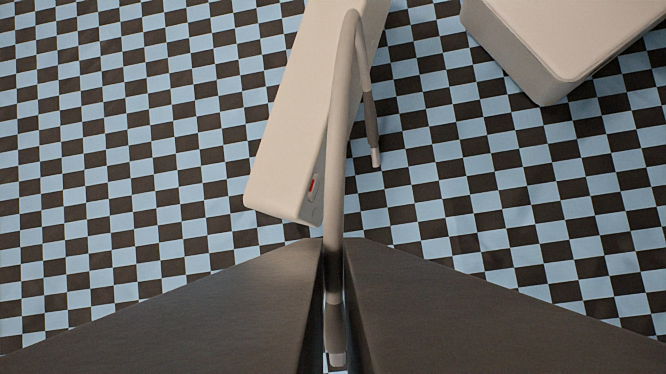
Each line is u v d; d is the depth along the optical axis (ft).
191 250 0.909
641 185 0.811
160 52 0.985
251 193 0.673
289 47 0.944
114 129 0.973
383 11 0.860
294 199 0.663
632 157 0.820
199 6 0.988
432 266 0.232
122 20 1.010
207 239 0.908
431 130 0.878
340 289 0.381
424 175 0.867
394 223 0.861
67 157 0.979
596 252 0.805
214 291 0.182
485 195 0.846
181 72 0.971
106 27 1.013
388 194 0.871
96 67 1.002
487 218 0.839
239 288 0.187
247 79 0.947
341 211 0.352
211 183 0.924
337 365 0.447
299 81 0.688
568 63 0.726
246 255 0.892
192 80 0.964
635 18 0.721
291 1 0.959
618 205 0.811
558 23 0.737
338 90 0.370
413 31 0.912
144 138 0.960
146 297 0.908
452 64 0.891
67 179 0.971
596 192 0.819
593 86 0.847
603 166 0.824
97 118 0.983
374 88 0.906
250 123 0.932
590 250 0.806
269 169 0.674
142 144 0.959
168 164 0.944
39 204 0.972
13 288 0.951
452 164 0.862
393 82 0.902
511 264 0.821
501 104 0.866
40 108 1.006
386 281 0.196
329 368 0.839
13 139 1.004
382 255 0.275
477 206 0.845
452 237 0.843
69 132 0.987
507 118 0.861
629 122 0.829
